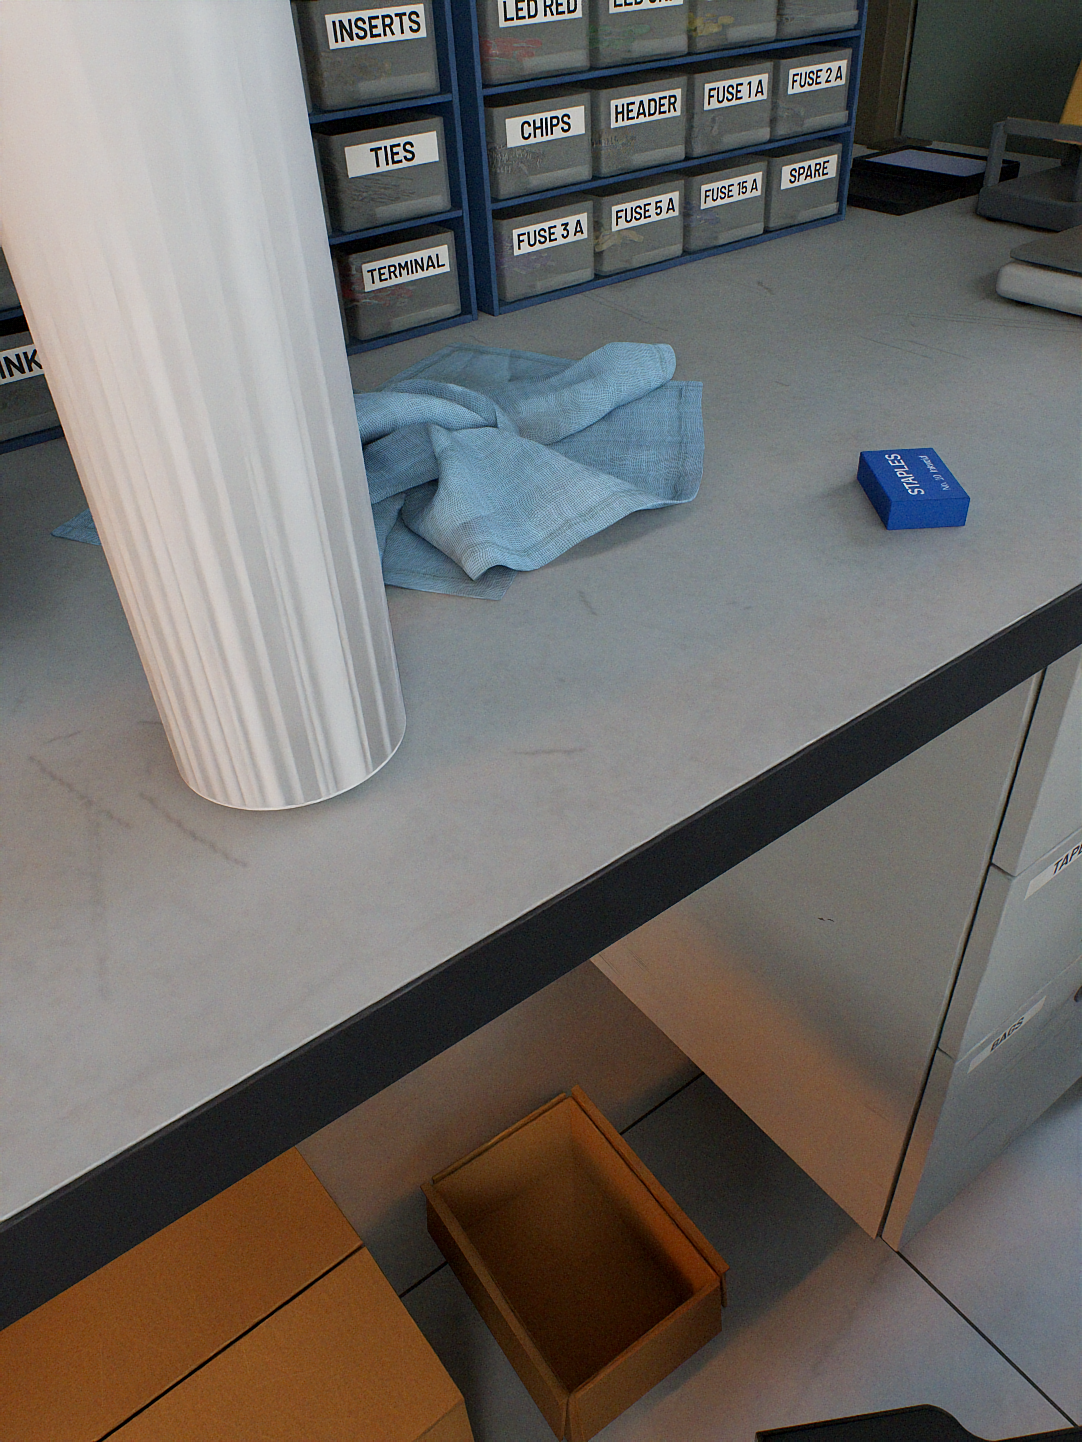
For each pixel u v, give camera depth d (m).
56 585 0.408
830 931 0.746
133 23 0.185
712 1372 0.950
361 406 0.416
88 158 0.195
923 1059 0.718
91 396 0.226
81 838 0.295
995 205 0.743
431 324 0.618
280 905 0.272
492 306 0.635
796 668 0.342
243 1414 0.734
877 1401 0.925
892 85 0.956
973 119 0.990
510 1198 1.080
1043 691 0.526
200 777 0.294
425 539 0.411
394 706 0.307
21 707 0.346
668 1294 1.001
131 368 0.219
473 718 0.330
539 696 0.337
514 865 0.279
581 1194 1.083
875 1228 0.859
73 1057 0.239
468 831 0.290
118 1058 0.238
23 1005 0.251
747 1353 0.961
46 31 0.183
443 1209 0.958
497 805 0.298
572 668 0.348
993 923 0.618
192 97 0.195
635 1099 1.169
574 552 0.408
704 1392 0.938
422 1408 0.741
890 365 0.545
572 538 0.400
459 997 0.264
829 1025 0.795
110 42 0.185
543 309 0.645
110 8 0.182
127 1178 0.223
